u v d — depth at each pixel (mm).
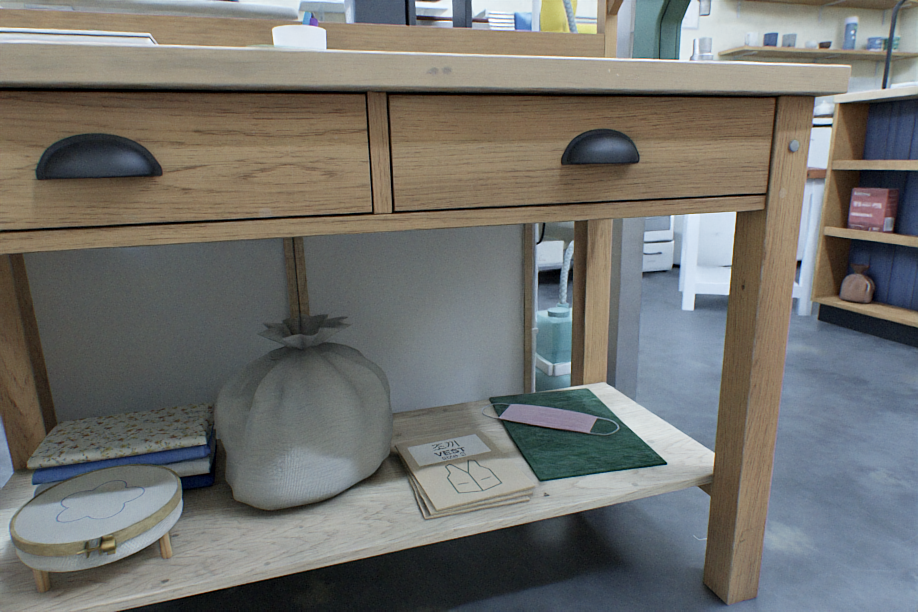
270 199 615
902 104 2265
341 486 902
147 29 991
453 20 1332
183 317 1177
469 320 1366
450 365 1377
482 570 1057
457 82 617
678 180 758
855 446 1467
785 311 857
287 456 852
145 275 1139
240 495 880
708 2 838
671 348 2231
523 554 1097
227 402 930
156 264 1141
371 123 630
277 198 617
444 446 1048
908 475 1332
